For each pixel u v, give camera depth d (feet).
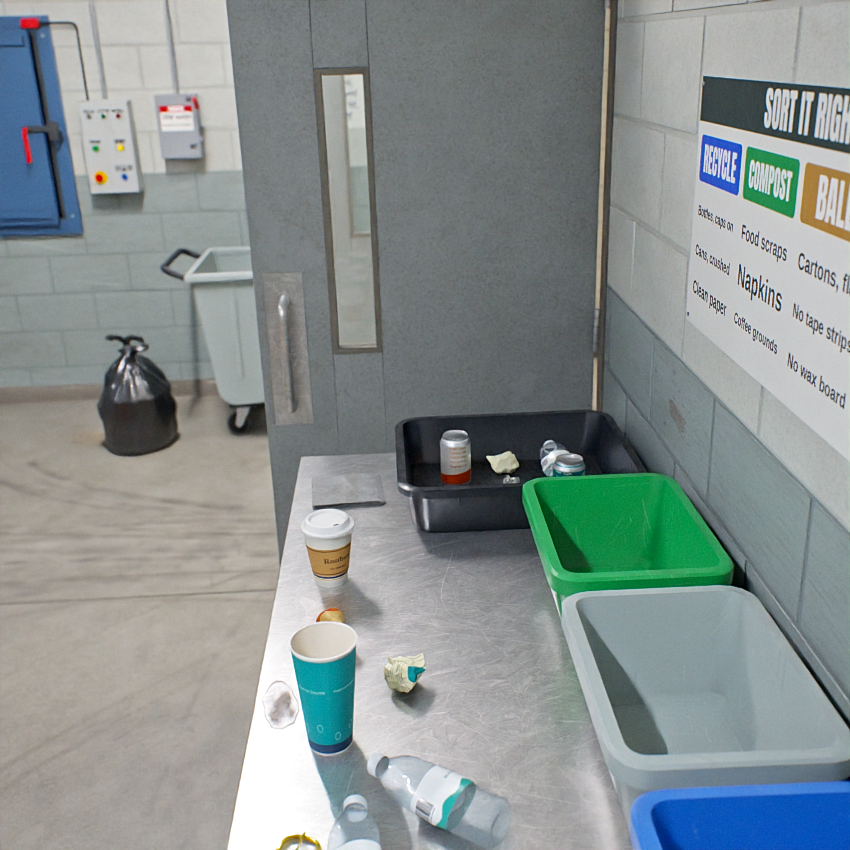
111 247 17.355
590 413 7.607
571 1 7.659
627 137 7.373
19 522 13.626
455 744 4.601
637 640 4.762
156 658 10.454
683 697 4.818
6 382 18.138
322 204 8.120
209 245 17.408
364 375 8.649
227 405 17.842
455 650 5.308
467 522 6.533
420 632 5.481
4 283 17.505
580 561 6.074
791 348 4.486
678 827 3.473
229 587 11.777
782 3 4.507
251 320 15.363
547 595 5.803
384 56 7.741
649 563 6.037
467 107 7.899
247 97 7.807
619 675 4.797
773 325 4.683
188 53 16.304
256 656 10.421
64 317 17.758
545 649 5.291
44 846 8.053
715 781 3.632
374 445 8.885
